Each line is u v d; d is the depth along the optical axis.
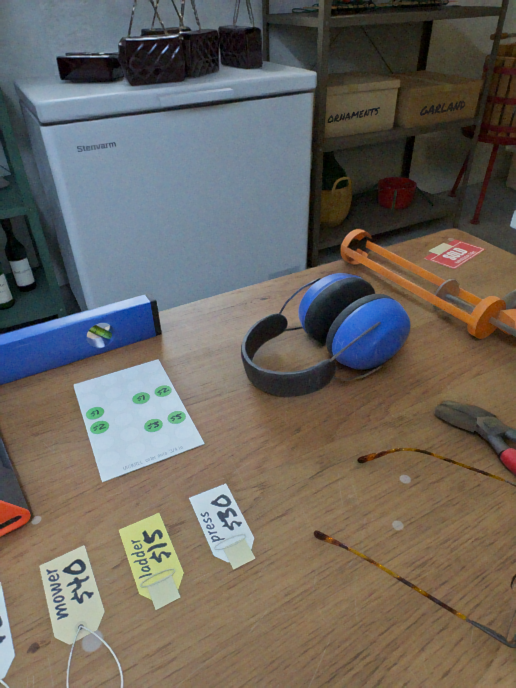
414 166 2.936
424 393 0.539
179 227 1.731
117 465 0.467
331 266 0.784
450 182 3.150
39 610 0.360
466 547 0.392
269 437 0.492
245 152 1.706
